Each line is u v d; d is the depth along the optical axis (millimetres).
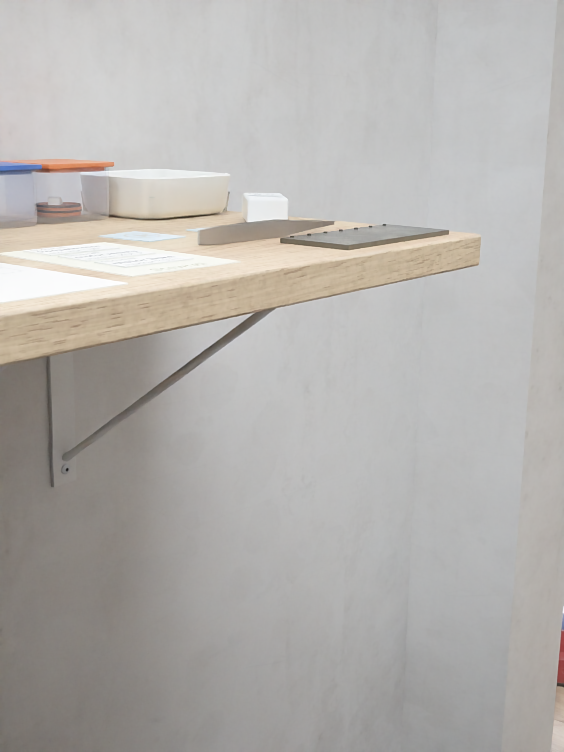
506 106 1092
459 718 1259
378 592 1214
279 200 690
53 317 405
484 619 1215
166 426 887
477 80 1106
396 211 1117
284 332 995
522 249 1108
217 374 928
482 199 1126
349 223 716
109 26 771
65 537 816
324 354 1053
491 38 1088
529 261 1106
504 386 1148
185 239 611
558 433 1218
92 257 521
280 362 998
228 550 980
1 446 753
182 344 886
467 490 1198
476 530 1200
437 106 1138
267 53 913
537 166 1083
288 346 1004
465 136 1125
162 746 949
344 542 1139
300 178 978
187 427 908
